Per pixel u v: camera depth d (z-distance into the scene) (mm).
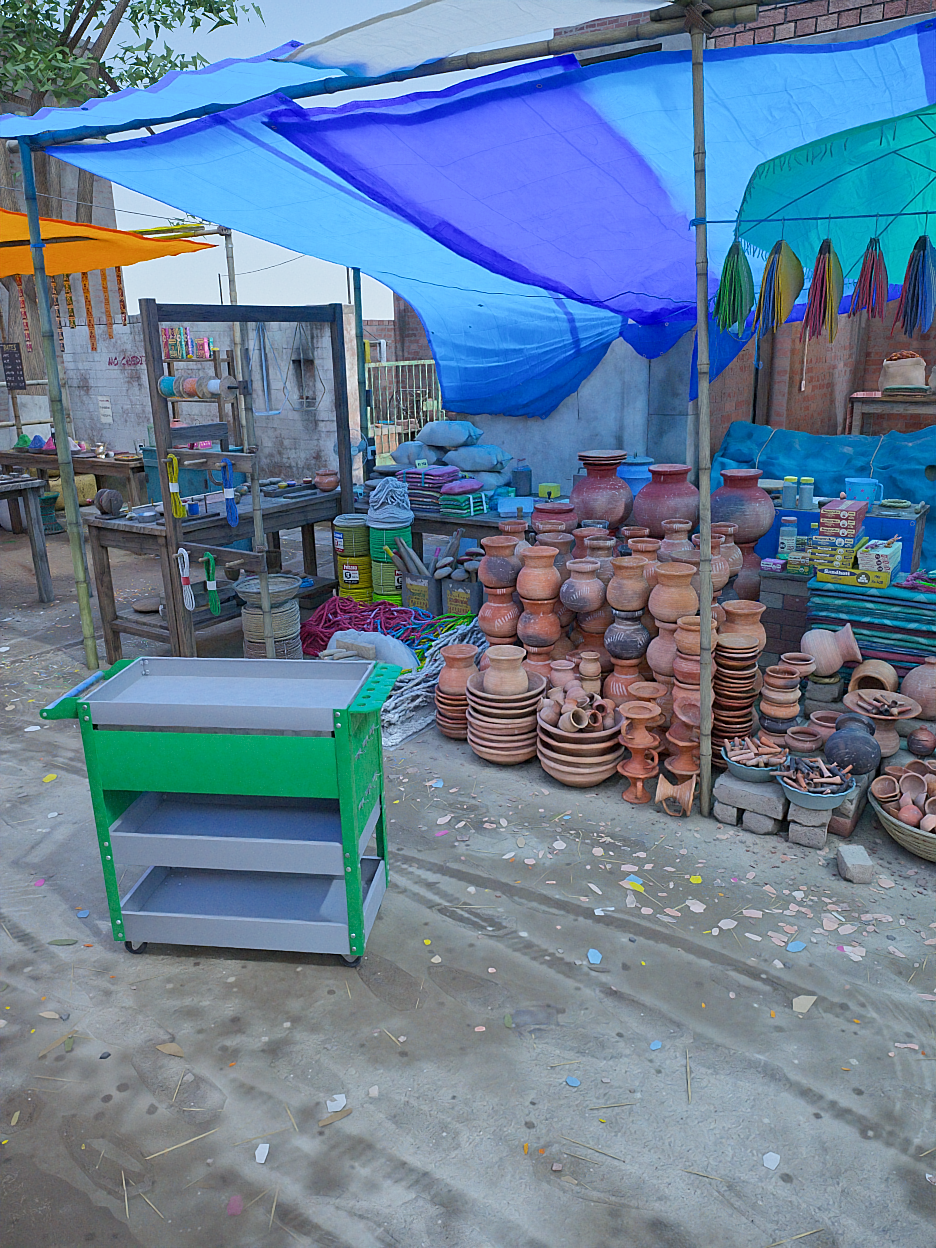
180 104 3425
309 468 8412
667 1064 2148
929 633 3539
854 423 9167
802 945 2547
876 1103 2026
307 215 4653
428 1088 2096
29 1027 2314
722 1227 1753
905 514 4308
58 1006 2387
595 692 3675
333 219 4698
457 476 5264
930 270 2677
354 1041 2242
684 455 6363
